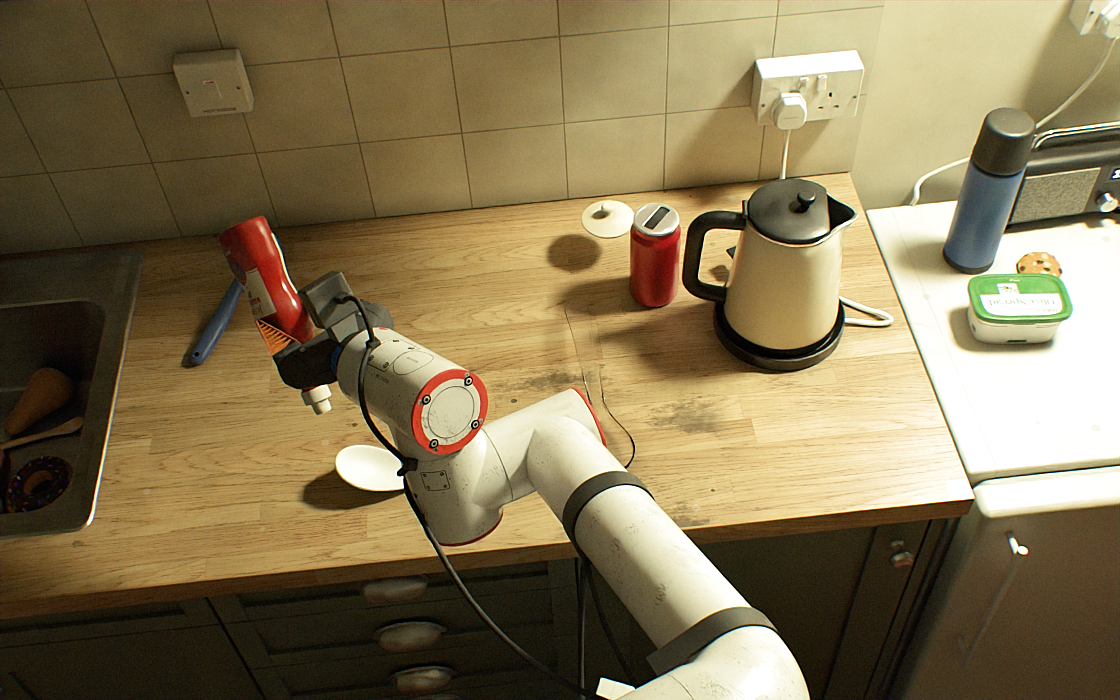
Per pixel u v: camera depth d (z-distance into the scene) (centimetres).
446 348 163.3
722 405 154.8
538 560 145.1
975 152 162.4
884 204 190.6
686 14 158.1
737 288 154.4
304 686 176.4
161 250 178.5
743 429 152.1
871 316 163.7
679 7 157.1
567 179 178.6
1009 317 162.2
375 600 151.9
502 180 177.5
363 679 176.5
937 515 146.1
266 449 153.3
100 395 160.2
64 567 143.0
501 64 161.3
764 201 147.6
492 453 108.5
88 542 145.2
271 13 151.8
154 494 149.5
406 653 169.6
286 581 143.0
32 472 169.4
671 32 160.0
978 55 169.3
